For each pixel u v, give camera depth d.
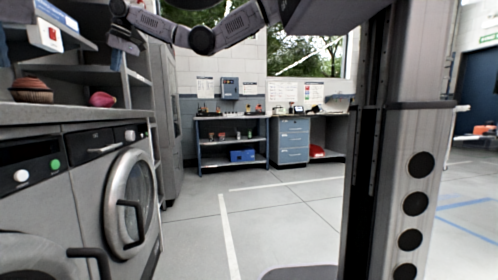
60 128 0.406
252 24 0.578
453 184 2.012
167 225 1.398
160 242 1.114
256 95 2.956
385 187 0.375
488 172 2.352
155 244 1.014
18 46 0.753
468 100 3.707
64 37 0.727
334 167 2.723
